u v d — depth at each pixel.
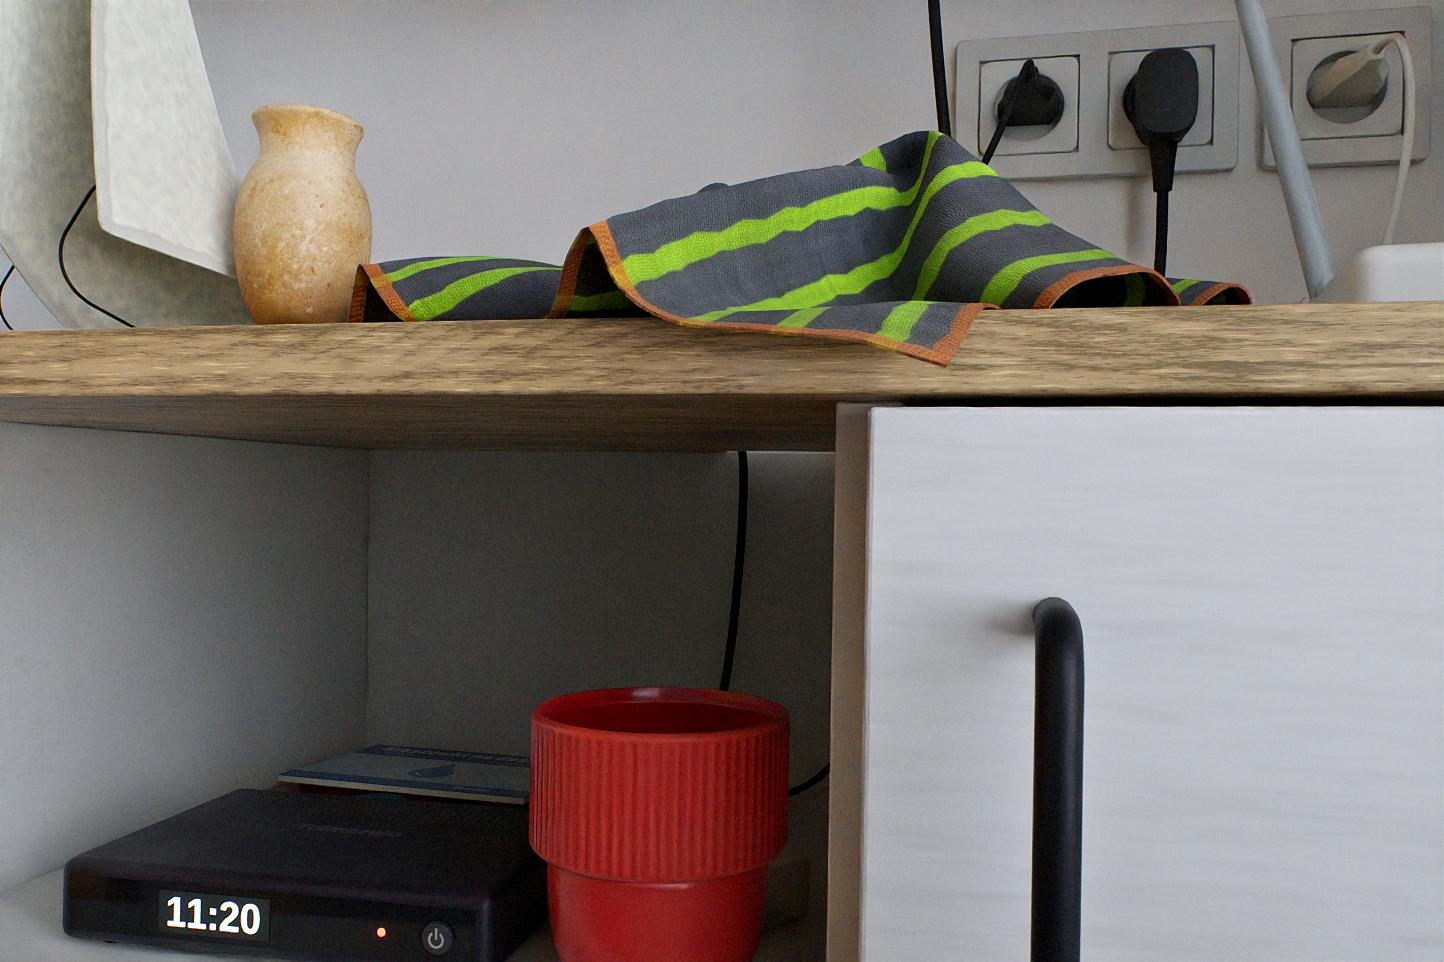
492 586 0.727
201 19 0.793
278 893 0.402
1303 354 0.254
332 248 0.370
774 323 0.266
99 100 0.337
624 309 0.305
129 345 0.328
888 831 0.277
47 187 0.385
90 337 0.331
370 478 0.749
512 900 0.406
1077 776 0.233
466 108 0.744
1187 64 0.600
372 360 0.310
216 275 0.443
